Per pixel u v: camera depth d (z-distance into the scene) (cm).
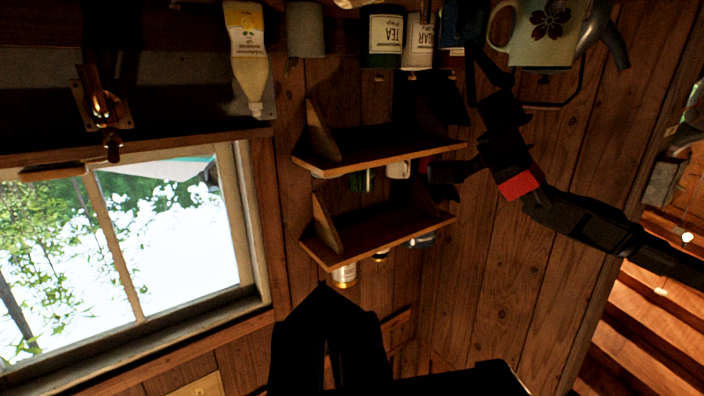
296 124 86.5
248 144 80.8
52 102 57.2
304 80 83.8
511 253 106.6
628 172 75.4
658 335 270.3
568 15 45.9
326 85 88.0
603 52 74.1
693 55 62.7
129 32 59.1
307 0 60.9
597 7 55.3
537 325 104.8
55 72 56.2
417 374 175.0
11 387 73.2
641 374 251.5
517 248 104.4
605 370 250.0
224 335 93.3
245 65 64.5
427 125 106.8
